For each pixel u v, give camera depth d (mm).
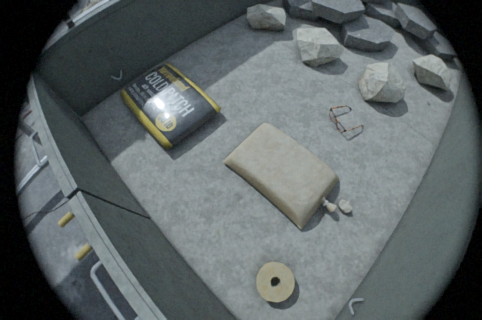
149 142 954
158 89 980
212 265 734
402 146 944
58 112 704
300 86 1100
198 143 950
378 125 994
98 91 1012
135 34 963
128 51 997
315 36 1119
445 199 593
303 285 704
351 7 1170
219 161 911
